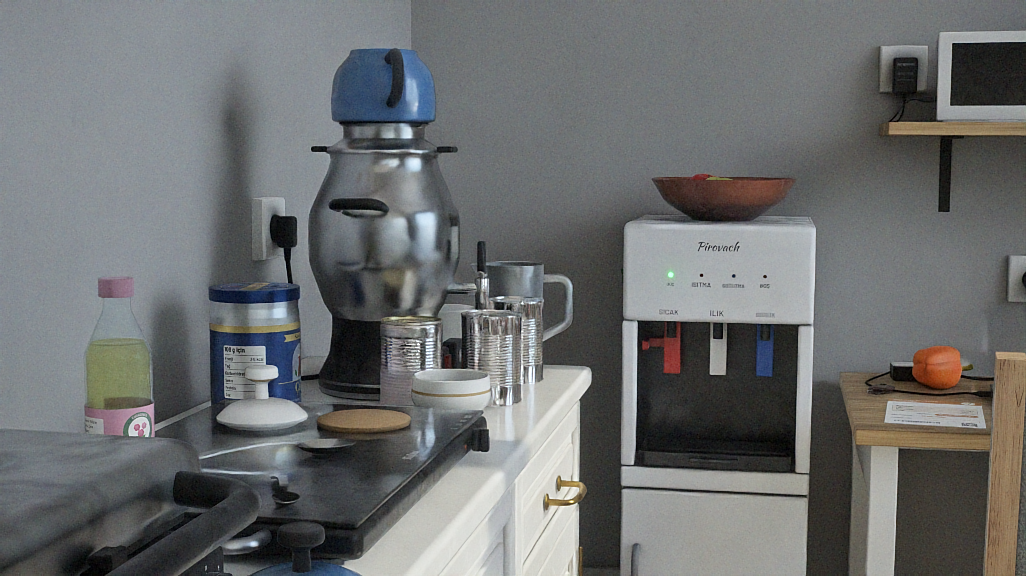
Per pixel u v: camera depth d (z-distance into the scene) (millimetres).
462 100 2632
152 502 789
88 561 710
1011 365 1602
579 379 1854
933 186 2480
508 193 2632
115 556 712
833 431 2558
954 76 2353
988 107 2330
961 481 2521
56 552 683
